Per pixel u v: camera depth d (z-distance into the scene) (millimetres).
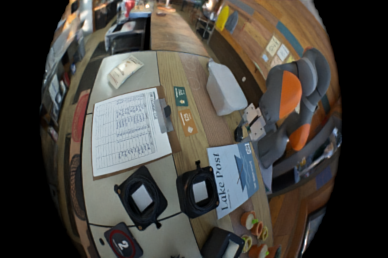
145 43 2252
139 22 1120
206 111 418
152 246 150
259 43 1744
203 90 471
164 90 384
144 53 445
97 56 1451
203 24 3462
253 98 2243
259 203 310
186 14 5780
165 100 361
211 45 3488
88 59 1301
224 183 300
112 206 155
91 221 89
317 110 582
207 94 469
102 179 170
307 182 310
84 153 161
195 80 483
